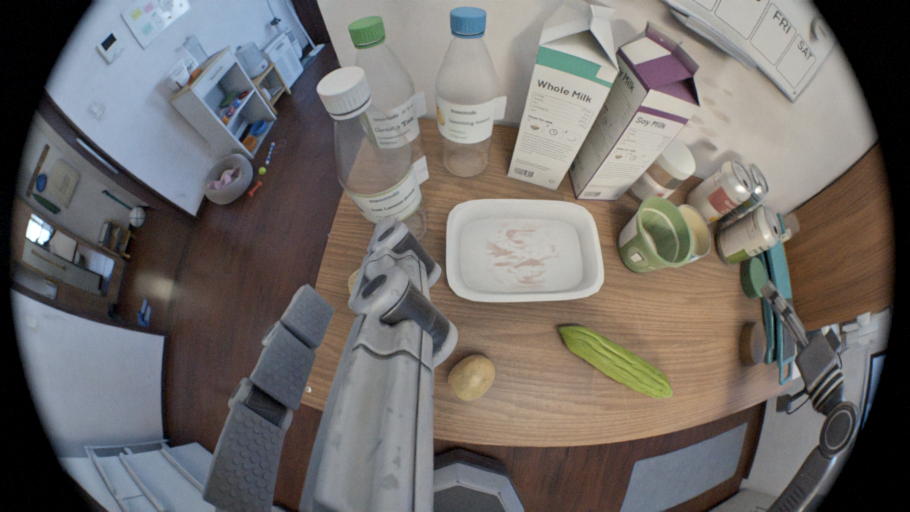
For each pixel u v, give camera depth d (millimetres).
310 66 1874
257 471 54
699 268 295
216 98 1201
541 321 284
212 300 1191
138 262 1306
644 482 817
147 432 673
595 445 931
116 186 1003
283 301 1187
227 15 901
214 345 1106
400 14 221
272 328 110
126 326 726
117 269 1135
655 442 893
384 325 57
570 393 257
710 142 278
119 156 570
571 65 166
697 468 775
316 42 1990
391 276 62
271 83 1638
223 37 995
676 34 155
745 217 235
